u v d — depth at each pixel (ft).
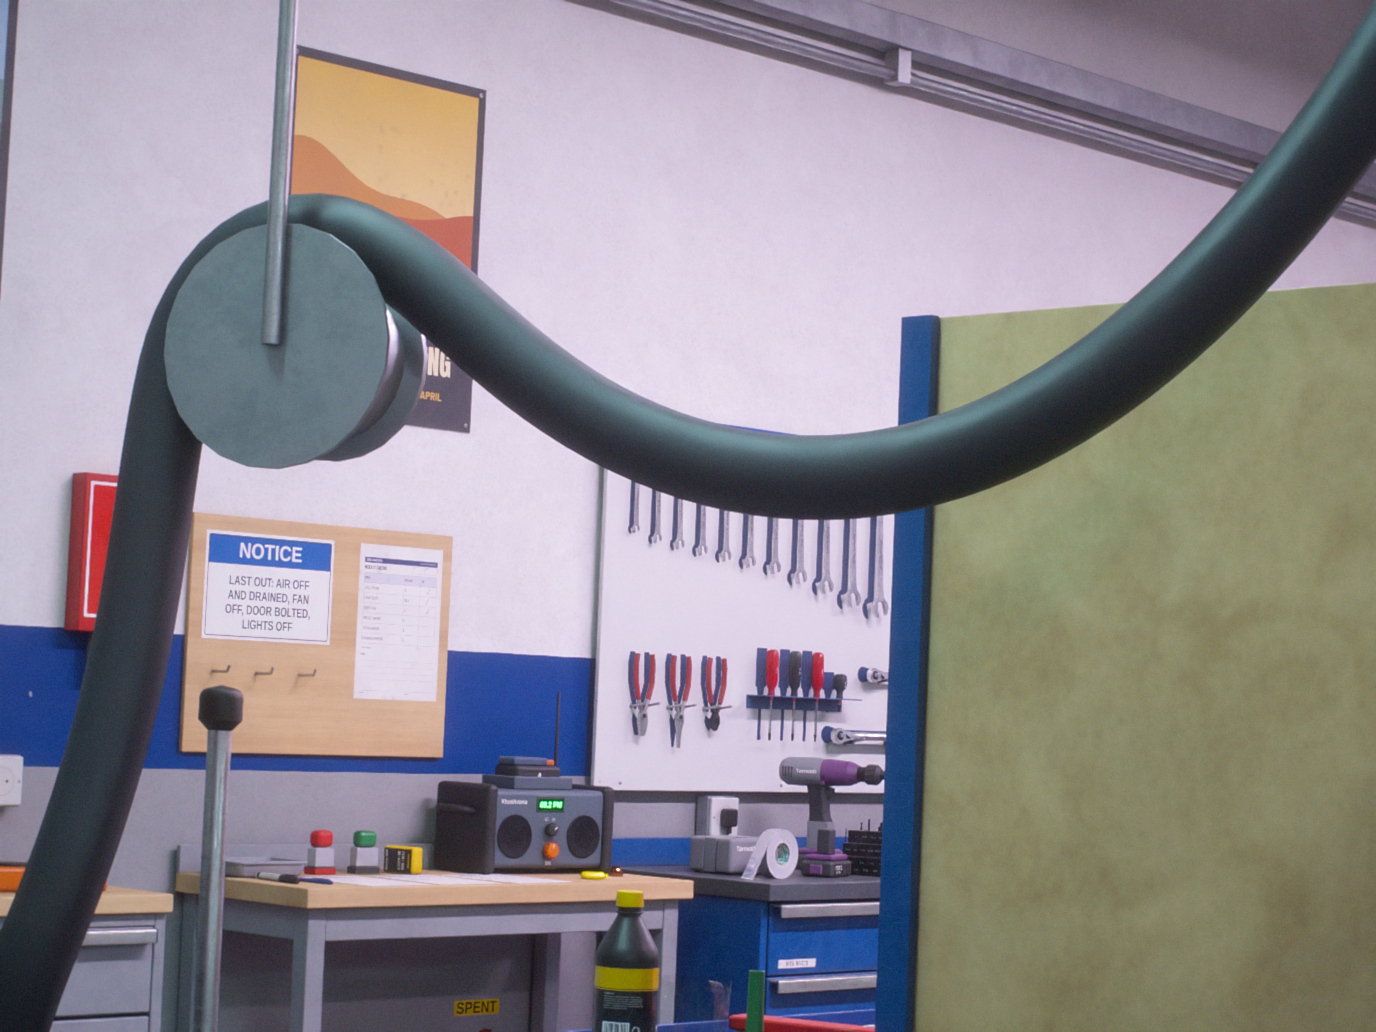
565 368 8.537
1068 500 9.399
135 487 8.825
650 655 19.875
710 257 20.604
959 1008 9.553
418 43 18.663
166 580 8.815
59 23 16.693
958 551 9.705
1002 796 9.496
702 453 8.348
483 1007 18.940
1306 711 8.710
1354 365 8.684
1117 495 9.263
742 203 20.853
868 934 19.363
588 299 19.729
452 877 17.728
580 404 8.478
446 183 18.805
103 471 16.872
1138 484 9.209
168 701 17.179
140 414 8.860
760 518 20.786
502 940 19.072
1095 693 9.265
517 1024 19.156
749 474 8.295
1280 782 8.755
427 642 18.591
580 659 19.624
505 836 18.247
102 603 8.806
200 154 17.405
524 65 19.332
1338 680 8.641
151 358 8.879
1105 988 9.149
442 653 18.683
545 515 19.410
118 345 16.960
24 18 16.522
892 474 8.159
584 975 19.605
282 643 17.750
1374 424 8.620
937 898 9.655
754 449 8.316
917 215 22.276
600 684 19.610
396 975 18.414
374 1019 18.277
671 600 20.117
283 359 8.686
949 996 9.587
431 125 18.720
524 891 17.451
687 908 19.080
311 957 16.355
